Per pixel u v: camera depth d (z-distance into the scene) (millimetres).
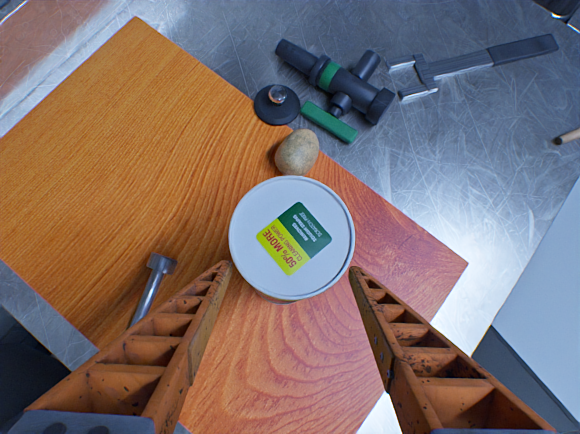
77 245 358
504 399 96
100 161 379
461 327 358
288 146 343
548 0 712
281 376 339
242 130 394
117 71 405
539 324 469
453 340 355
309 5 439
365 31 434
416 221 381
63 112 390
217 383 335
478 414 102
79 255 356
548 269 506
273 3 437
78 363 335
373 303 149
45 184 371
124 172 378
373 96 376
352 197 382
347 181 386
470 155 402
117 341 113
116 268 355
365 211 380
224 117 397
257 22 430
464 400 101
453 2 450
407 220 379
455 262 371
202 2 433
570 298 481
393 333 131
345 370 342
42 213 364
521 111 418
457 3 450
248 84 410
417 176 393
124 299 348
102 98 396
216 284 161
